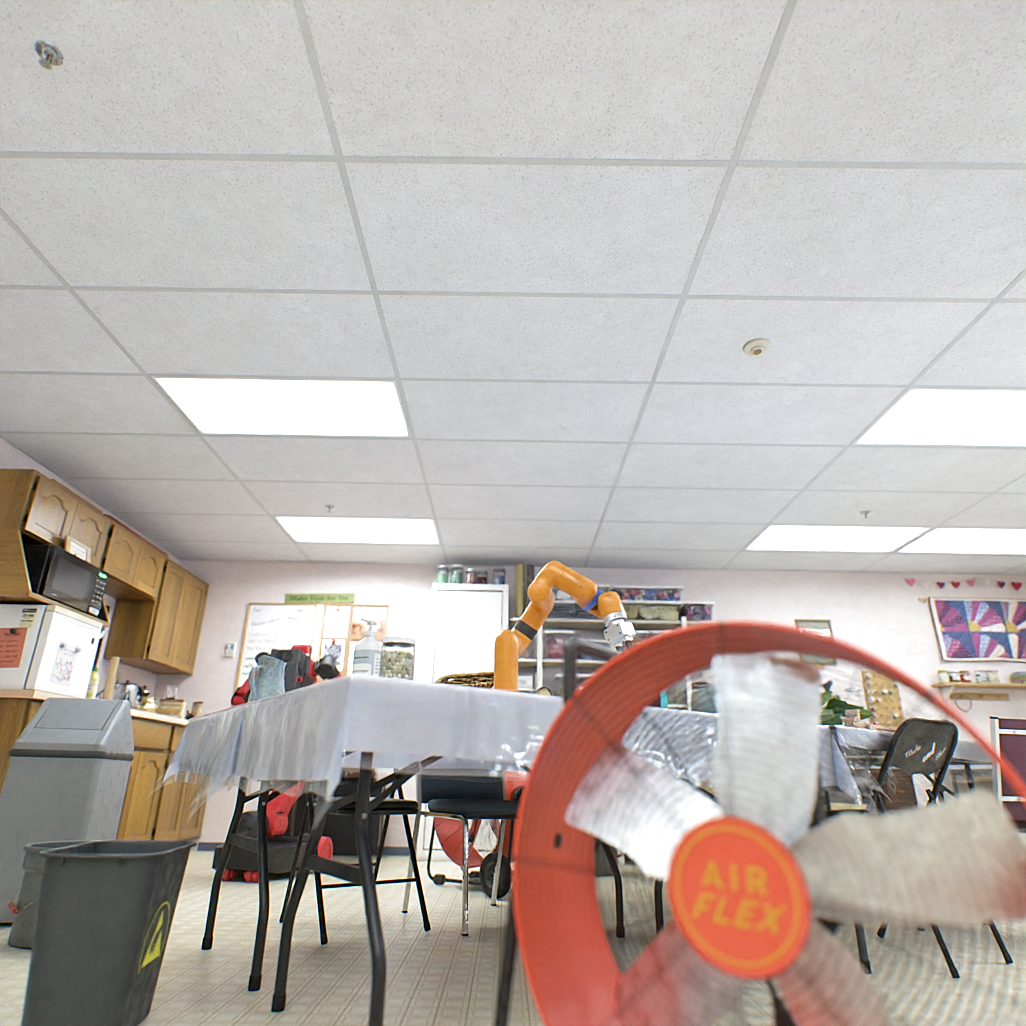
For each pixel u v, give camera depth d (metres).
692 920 0.806
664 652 1.009
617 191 2.184
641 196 2.201
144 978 1.531
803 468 4.043
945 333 2.826
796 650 1.032
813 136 1.986
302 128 1.998
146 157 2.102
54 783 2.691
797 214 2.256
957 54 1.757
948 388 3.210
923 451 3.810
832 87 1.846
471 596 5.533
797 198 2.195
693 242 2.382
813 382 3.185
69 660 3.720
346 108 1.936
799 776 0.899
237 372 3.209
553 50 1.770
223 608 5.854
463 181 2.161
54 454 4.081
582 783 1.062
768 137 1.992
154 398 3.448
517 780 3.670
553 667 5.621
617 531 5.113
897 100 1.877
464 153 2.065
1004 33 1.706
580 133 1.993
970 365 3.034
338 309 2.763
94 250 2.482
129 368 3.198
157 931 1.577
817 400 3.332
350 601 5.848
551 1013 0.895
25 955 2.128
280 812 4.066
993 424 3.523
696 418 3.519
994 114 1.910
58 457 4.119
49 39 1.772
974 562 5.636
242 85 1.878
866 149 2.023
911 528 4.943
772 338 2.879
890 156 2.043
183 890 3.389
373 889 1.422
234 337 2.954
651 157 2.064
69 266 2.563
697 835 0.832
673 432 3.663
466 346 2.978
